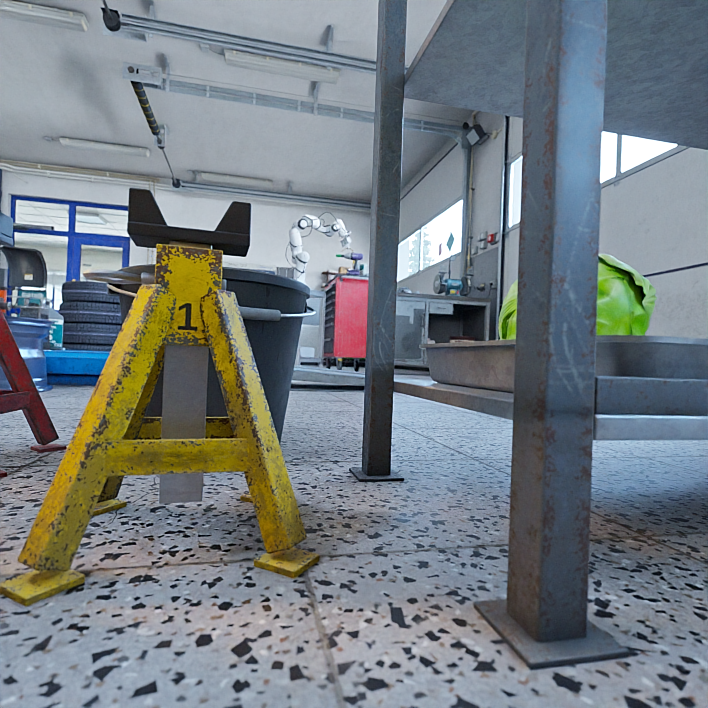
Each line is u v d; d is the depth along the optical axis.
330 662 0.217
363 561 0.327
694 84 0.544
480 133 5.427
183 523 0.387
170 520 0.393
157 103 5.946
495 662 0.221
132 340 0.315
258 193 8.878
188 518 0.399
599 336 0.285
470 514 0.437
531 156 0.252
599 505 0.481
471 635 0.243
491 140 5.457
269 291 0.615
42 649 0.219
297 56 4.511
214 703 0.189
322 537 0.368
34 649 0.219
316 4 4.184
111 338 4.252
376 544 0.358
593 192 0.239
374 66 4.677
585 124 0.237
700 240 2.821
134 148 7.194
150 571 0.300
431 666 0.217
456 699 0.196
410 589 0.289
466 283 5.006
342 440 0.810
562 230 0.234
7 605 0.255
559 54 0.234
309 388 2.107
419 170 7.730
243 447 0.323
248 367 0.339
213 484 0.507
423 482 0.547
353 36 4.581
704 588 0.305
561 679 0.211
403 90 0.563
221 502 0.446
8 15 4.465
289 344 0.669
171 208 8.523
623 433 0.243
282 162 7.611
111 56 5.030
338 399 1.625
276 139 6.813
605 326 0.454
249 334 0.606
